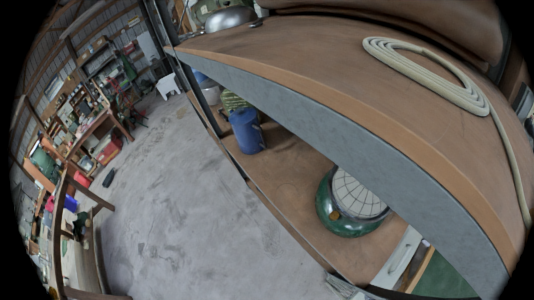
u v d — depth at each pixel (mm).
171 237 1049
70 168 1592
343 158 87
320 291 724
